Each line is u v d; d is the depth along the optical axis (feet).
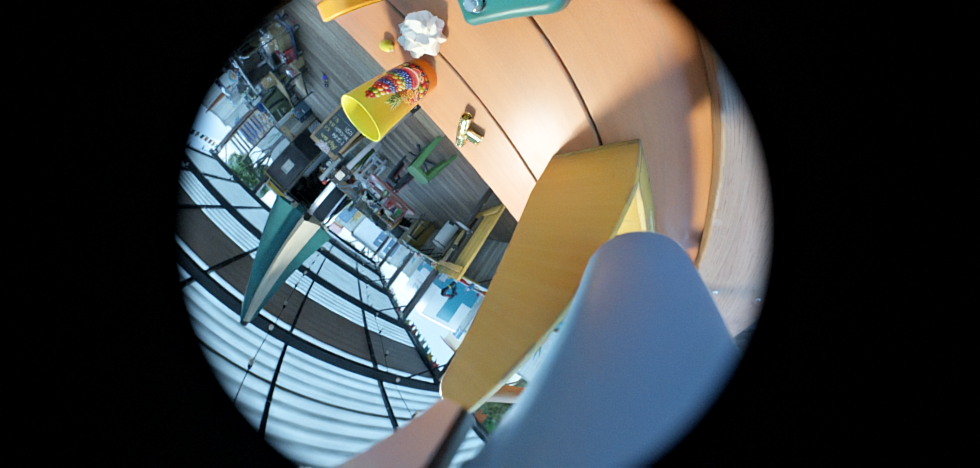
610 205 0.450
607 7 0.250
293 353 4.165
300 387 3.240
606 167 0.545
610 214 0.434
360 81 5.870
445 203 11.968
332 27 3.686
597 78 0.445
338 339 7.000
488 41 0.527
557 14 0.340
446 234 13.936
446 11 0.470
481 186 7.822
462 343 0.479
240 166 20.189
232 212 6.321
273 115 7.095
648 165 0.553
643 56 0.300
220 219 5.348
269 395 2.105
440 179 9.509
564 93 0.560
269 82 5.508
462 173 7.826
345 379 4.953
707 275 0.488
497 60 0.583
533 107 0.687
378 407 4.647
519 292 0.481
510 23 0.432
